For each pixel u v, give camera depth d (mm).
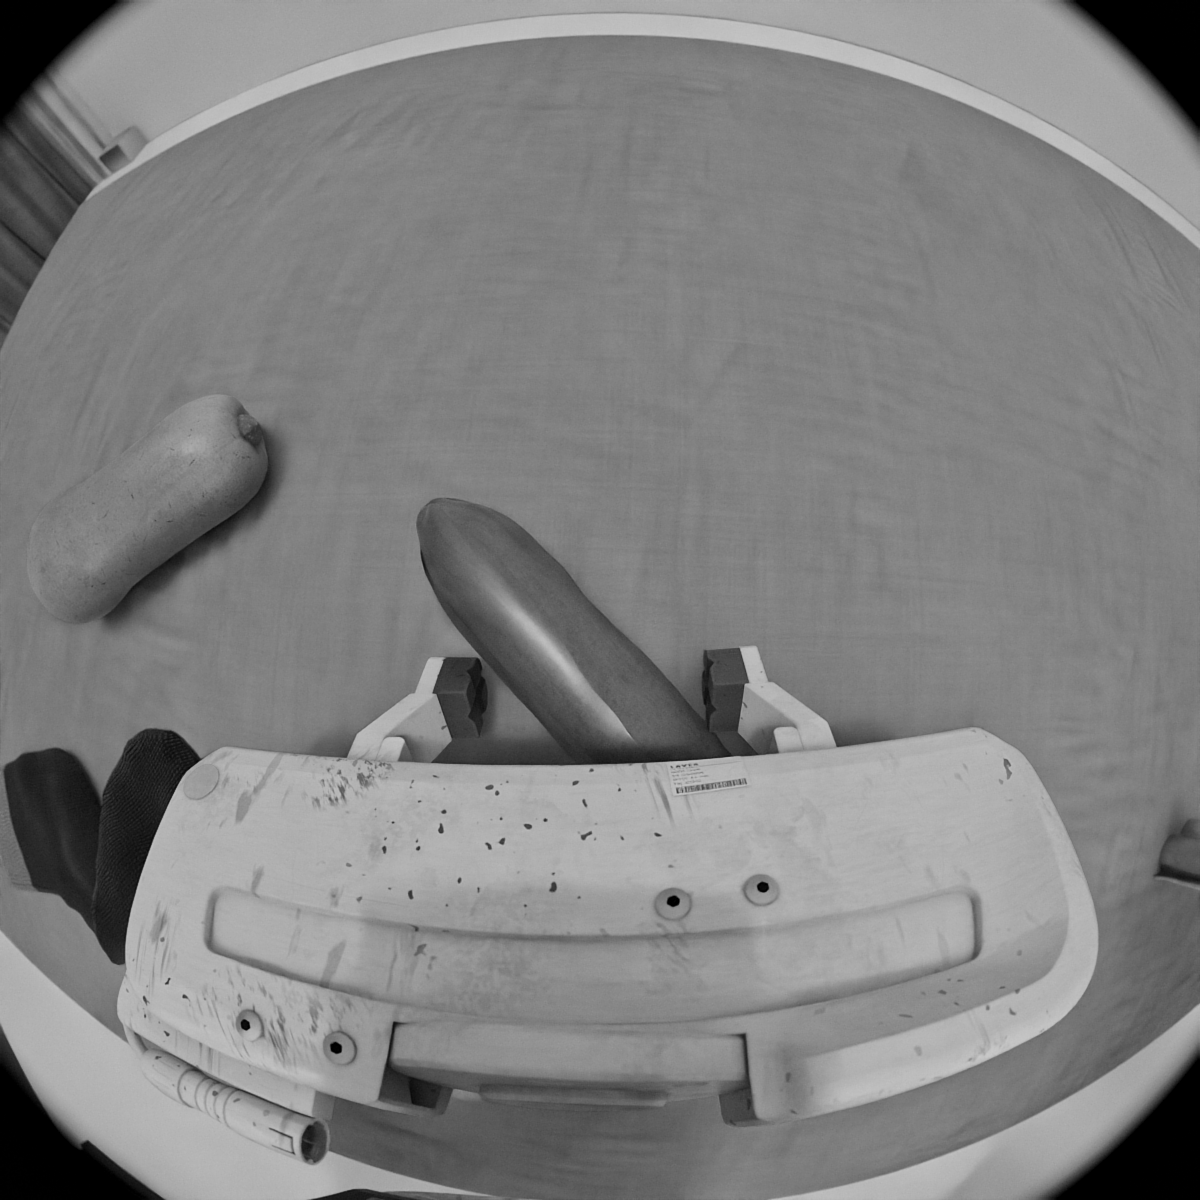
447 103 234
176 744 173
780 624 175
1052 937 54
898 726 167
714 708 143
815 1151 134
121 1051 149
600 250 203
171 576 190
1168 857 135
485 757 173
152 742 171
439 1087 74
